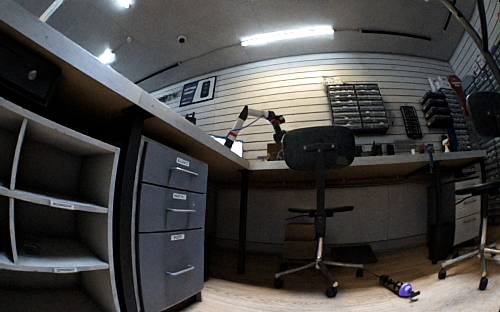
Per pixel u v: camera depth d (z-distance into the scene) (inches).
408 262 36.22
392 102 66.23
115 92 15.98
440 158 32.99
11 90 5.09
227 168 53.27
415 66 63.10
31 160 12.54
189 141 31.65
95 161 18.85
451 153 31.32
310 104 80.00
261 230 74.33
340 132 37.76
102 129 22.97
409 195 55.40
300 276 44.22
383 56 71.19
